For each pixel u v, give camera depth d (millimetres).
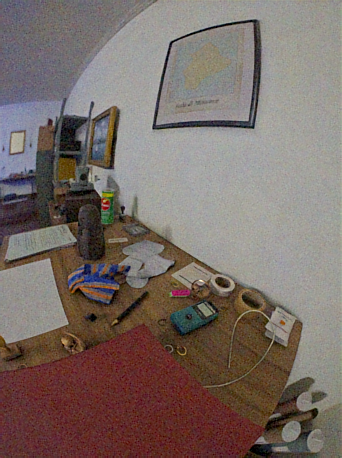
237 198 479
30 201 3360
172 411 124
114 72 873
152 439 79
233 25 209
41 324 243
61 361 149
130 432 84
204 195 567
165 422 107
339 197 259
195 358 267
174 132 599
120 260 531
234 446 62
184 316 342
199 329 337
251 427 88
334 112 188
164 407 129
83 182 854
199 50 371
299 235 361
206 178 545
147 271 494
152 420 108
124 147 897
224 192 507
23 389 71
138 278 453
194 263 598
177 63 465
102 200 742
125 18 516
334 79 123
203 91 443
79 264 462
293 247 378
